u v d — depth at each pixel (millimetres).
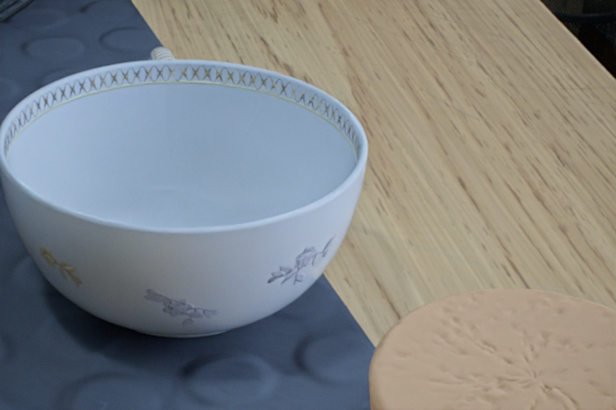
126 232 310
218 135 395
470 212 420
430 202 424
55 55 497
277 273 326
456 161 448
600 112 486
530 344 103
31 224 325
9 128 351
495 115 479
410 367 100
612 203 430
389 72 506
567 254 402
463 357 102
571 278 391
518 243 406
